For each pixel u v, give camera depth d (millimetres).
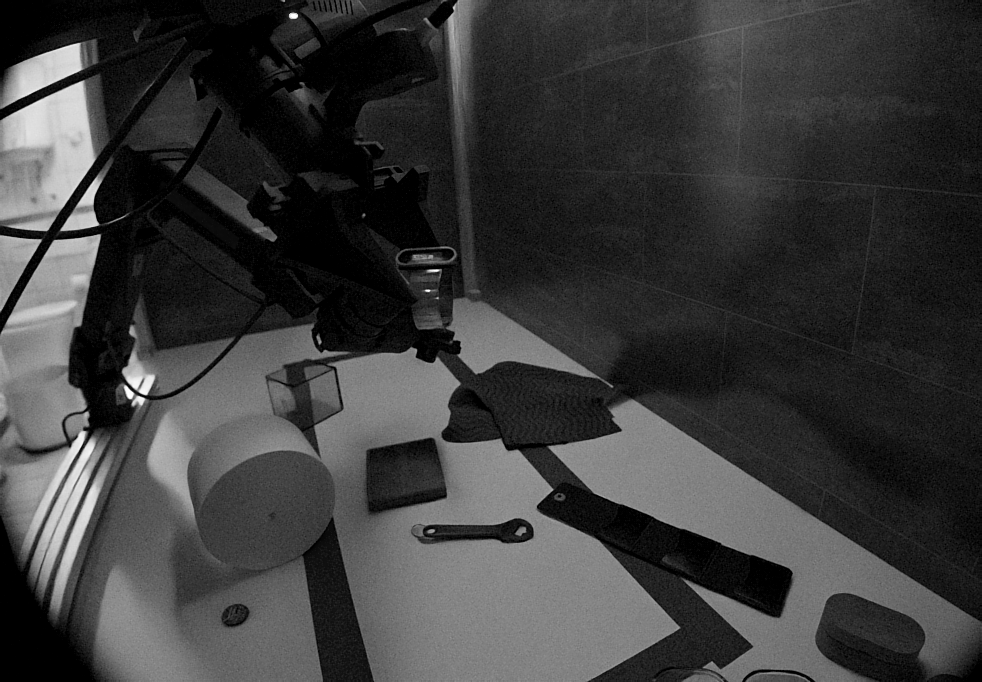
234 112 295
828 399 486
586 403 740
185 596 437
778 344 532
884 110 388
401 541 518
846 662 347
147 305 1050
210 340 1131
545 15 831
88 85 871
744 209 543
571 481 605
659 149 646
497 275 1231
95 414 668
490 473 627
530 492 589
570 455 658
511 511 558
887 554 444
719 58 532
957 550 380
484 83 1104
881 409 436
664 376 717
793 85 460
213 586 452
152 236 587
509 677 368
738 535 503
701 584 446
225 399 845
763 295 540
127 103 936
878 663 328
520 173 1021
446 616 426
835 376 476
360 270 299
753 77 499
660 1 592
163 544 504
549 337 1030
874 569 439
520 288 1119
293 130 293
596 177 784
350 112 309
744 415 593
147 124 965
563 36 795
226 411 803
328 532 531
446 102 1244
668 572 463
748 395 582
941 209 363
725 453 632
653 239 688
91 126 893
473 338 1088
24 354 2711
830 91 428
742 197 542
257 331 1176
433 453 646
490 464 646
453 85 1212
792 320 511
